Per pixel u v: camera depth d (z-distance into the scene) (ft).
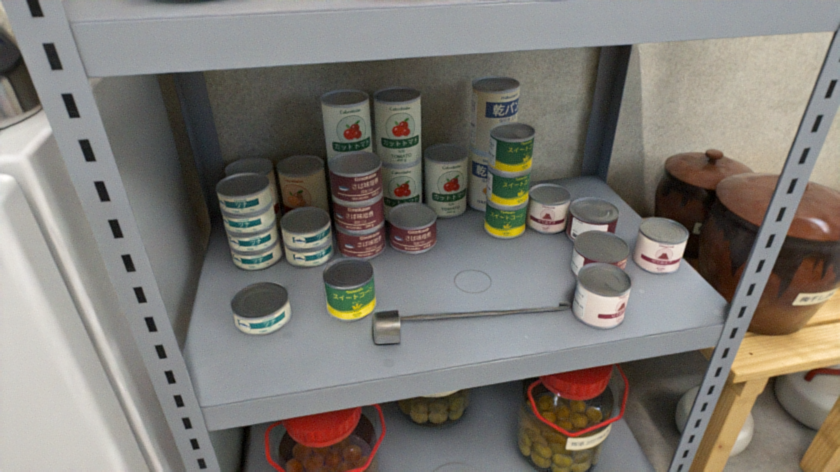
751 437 3.782
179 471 2.380
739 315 2.409
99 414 1.704
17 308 1.428
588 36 1.600
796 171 2.033
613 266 2.471
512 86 2.956
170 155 2.801
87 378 1.643
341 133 2.812
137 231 1.624
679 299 2.574
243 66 1.449
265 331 2.374
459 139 3.372
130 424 2.001
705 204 3.271
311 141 3.185
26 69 1.654
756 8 1.663
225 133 3.058
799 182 2.065
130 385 1.957
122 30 1.347
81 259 1.692
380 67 3.041
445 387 2.277
